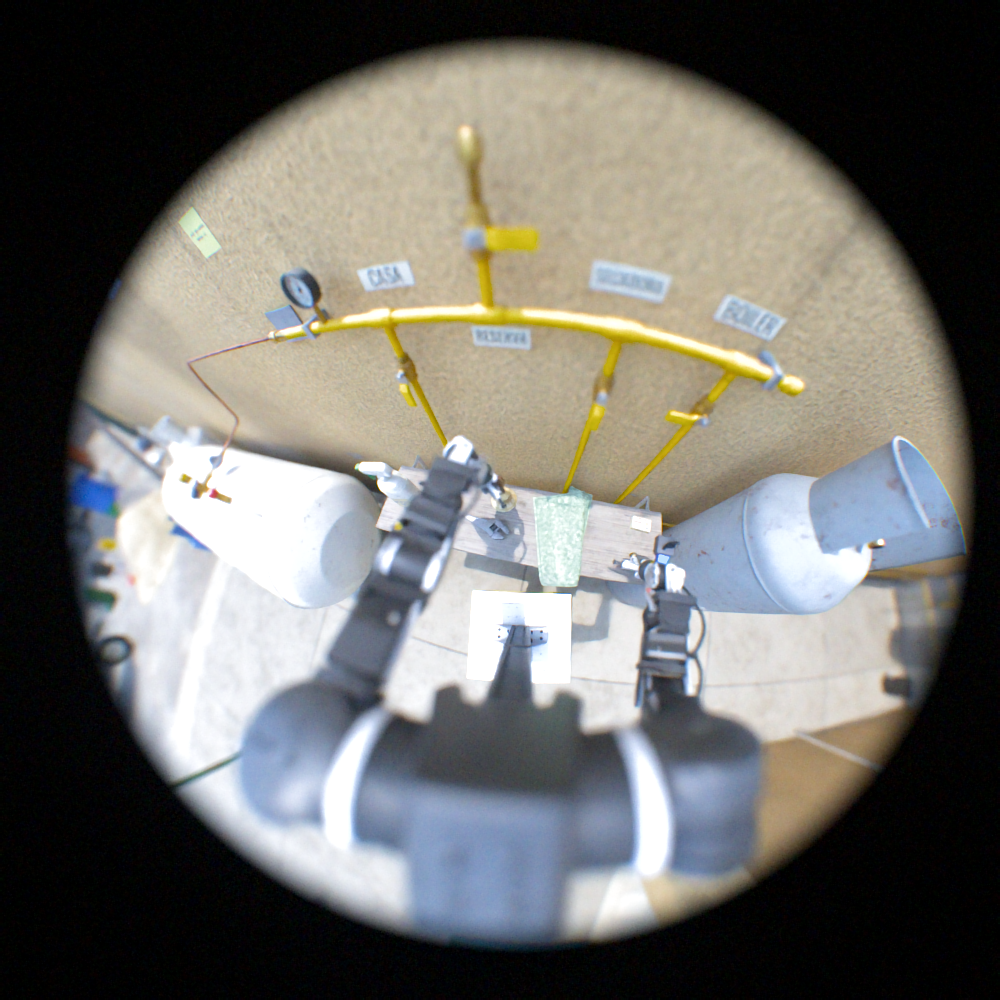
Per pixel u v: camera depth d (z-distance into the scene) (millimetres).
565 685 1036
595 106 82
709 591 463
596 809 78
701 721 124
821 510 238
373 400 562
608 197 151
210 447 897
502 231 157
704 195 121
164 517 1322
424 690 1028
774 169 76
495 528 674
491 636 749
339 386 522
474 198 146
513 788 76
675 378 336
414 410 577
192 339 354
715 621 1110
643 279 219
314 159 113
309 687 127
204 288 233
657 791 80
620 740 118
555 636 744
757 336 224
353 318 288
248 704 885
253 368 473
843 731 623
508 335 340
